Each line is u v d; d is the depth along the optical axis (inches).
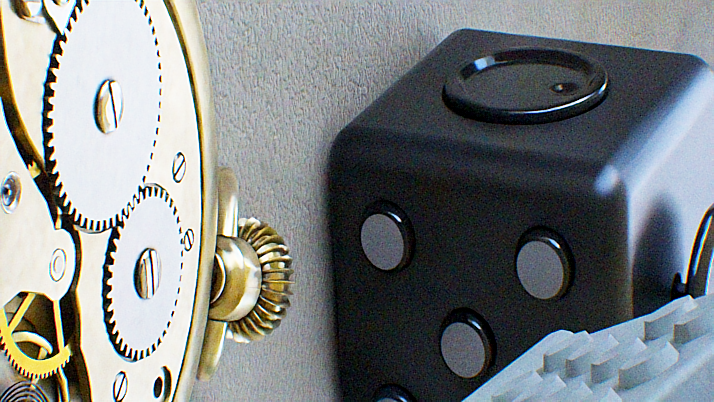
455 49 8.19
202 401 6.99
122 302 5.58
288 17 7.29
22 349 5.38
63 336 5.54
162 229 5.74
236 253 6.22
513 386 3.89
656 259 7.40
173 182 5.80
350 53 7.78
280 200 7.37
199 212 5.96
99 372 5.54
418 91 7.81
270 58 7.19
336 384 7.96
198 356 6.12
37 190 5.17
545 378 3.96
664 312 3.73
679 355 3.46
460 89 7.66
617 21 10.66
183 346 5.95
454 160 7.28
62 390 5.45
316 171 7.61
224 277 6.16
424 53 8.42
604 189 7.00
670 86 7.66
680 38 11.74
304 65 7.44
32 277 5.19
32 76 5.10
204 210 6.01
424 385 7.62
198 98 5.91
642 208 7.18
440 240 7.38
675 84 7.68
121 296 5.58
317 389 7.81
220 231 6.25
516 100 7.59
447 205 7.31
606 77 7.66
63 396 5.46
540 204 7.11
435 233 7.38
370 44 7.93
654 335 3.71
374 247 7.47
